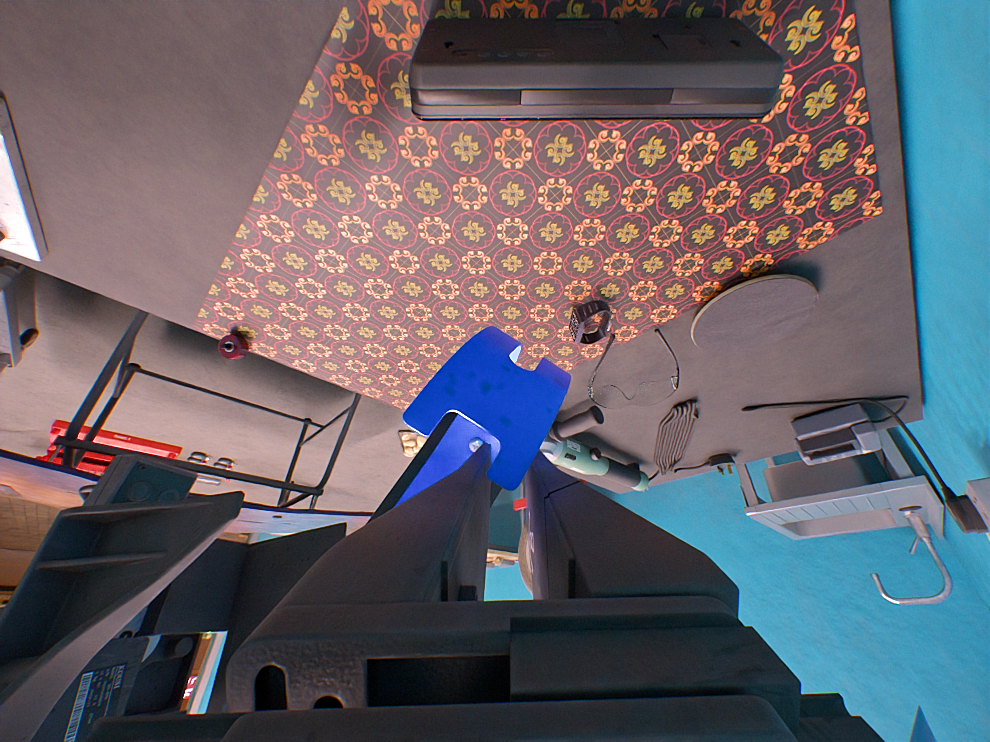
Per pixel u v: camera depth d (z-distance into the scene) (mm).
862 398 713
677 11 256
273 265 430
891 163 347
